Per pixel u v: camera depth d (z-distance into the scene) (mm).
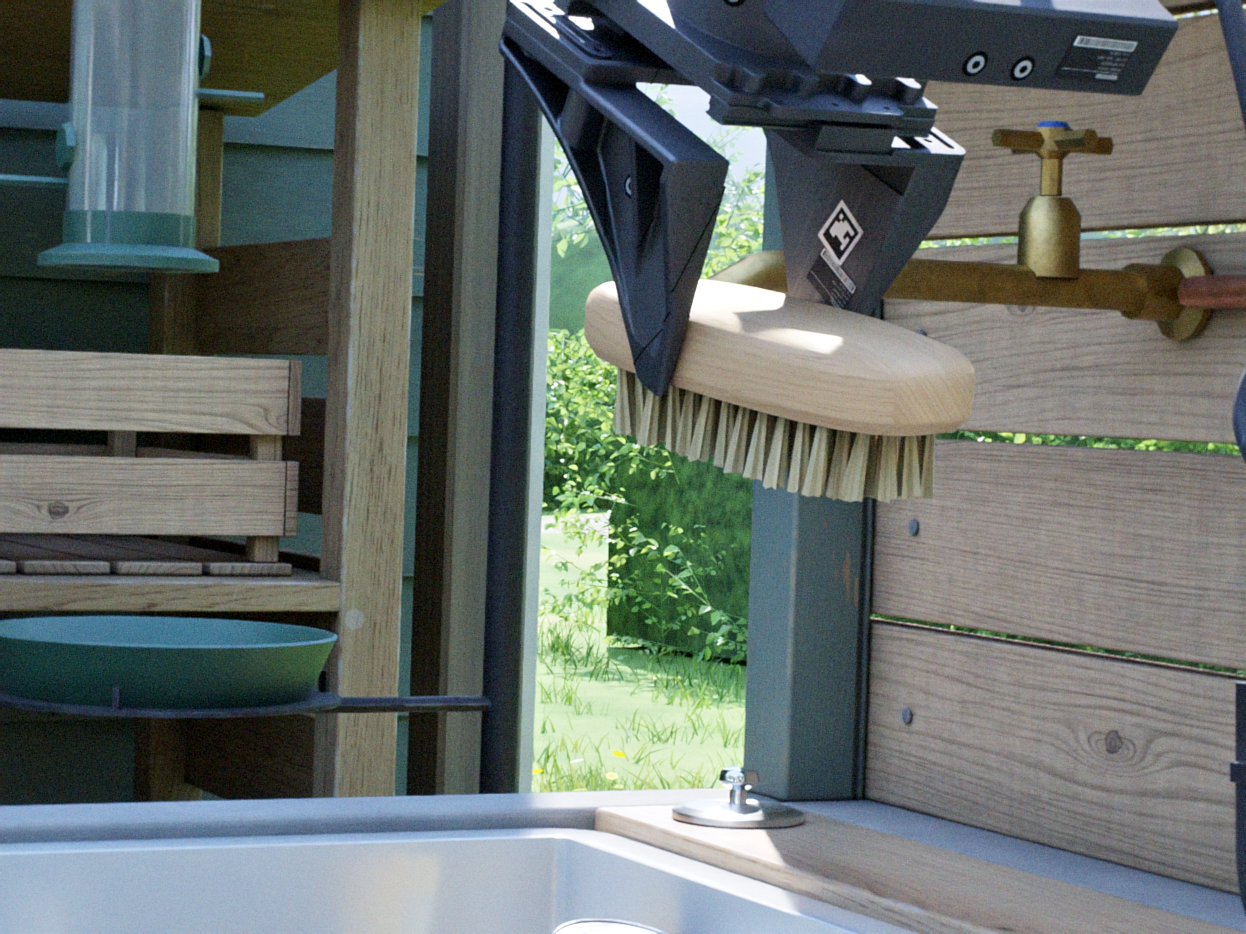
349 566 2165
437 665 2450
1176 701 1470
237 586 2133
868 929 1361
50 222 2569
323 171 2672
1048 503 1569
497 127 2444
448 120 2454
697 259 931
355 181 2158
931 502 1669
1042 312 1578
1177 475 1473
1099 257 1534
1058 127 1425
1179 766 1467
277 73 2444
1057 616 1560
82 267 1782
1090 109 1544
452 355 2439
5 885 1492
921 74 868
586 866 1592
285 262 2364
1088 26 888
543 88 968
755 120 926
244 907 1544
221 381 2174
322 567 2196
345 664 2166
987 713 1616
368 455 2168
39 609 2075
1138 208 1506
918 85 958
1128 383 1510
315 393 2671
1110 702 1518
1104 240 1532
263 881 1548
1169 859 1472
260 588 2140
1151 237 1497
